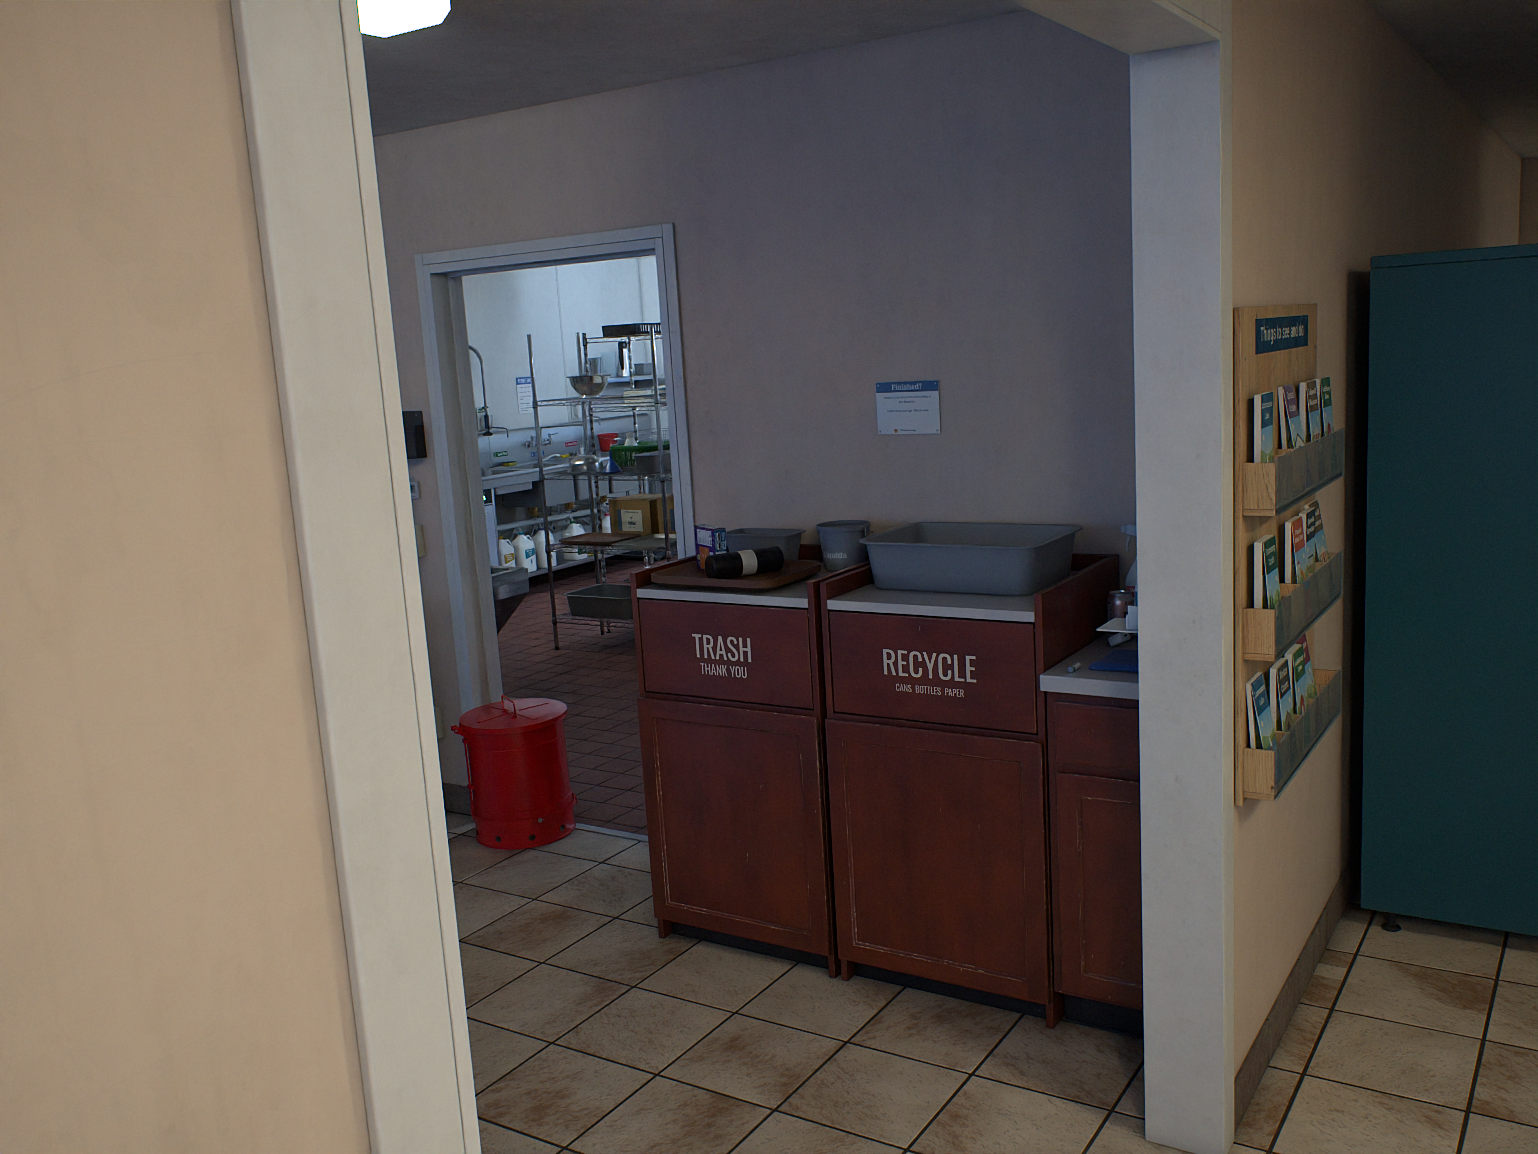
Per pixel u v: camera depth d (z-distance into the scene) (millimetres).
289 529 797
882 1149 2881
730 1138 2955
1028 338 3634
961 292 3714
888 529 3967
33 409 667
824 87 3826
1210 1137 2774
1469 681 3485
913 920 3476
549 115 4366
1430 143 4764
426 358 4840
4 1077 669
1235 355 2598
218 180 748
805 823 3597
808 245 3943
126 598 713
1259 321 2702
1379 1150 2773
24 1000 676
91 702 699
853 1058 3252
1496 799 3500
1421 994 3388
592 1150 2942
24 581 667
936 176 3693
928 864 3422
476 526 4983
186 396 737
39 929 681
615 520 8283
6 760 664
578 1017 3536
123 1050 722
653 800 3872
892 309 3835
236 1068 782
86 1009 704
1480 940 3654
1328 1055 3138
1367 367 3873
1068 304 3559
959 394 3771
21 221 659
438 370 4816
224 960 772
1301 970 3385
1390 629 3565
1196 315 2499
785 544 3968
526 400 10488
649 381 11491
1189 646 2616
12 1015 671
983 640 3243
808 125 3874
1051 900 3280
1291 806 3239
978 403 3745
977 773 3300
